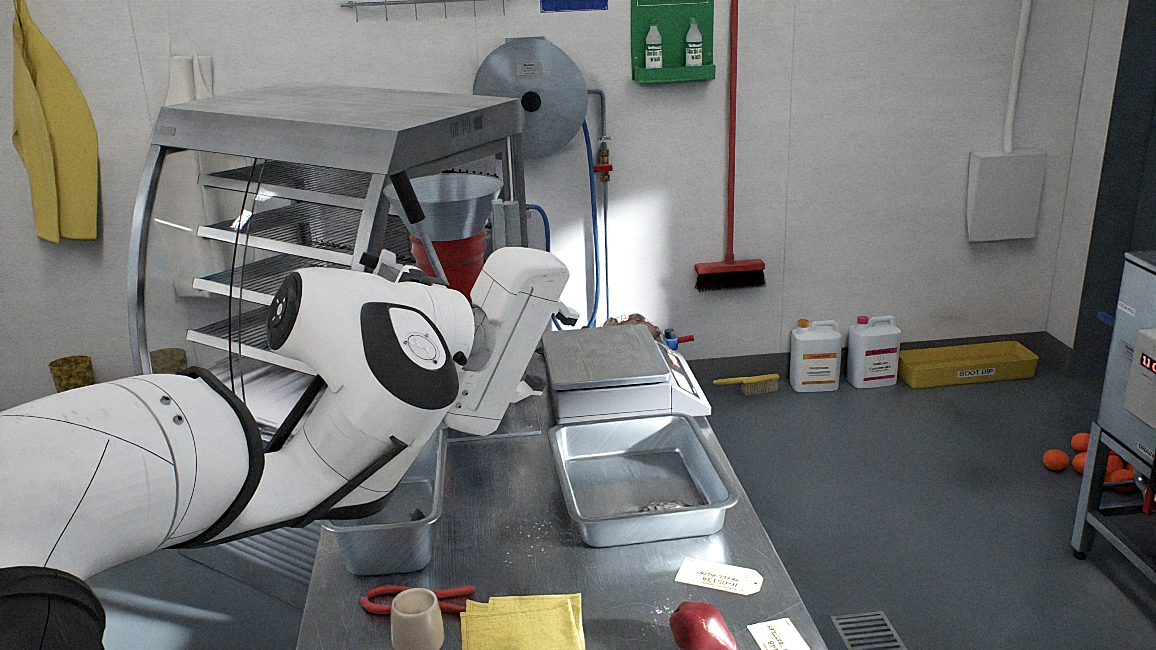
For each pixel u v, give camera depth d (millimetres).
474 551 1552
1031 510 3208
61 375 3661
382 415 801
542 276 971
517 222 2084
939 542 3065
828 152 3848
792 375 4078
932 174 3930
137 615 2877
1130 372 2551
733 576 1468
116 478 565
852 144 3847
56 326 3746
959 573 2919
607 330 2076
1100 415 2787
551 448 1713
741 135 3784
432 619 1292
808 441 3679
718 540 1555
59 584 516
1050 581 2869
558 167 3747
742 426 3805
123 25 3397
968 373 4047
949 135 3880
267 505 767
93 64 3431
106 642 2771
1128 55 3634
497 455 1829
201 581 3017
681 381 1942
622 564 1507
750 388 4070
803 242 3971
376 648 1351
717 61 3673
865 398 3985
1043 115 3894
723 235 3921
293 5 3436
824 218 3944
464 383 987
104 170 3562
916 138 3868
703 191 3847
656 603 1418
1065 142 3946
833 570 2954
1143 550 2990
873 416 3841
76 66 3427
